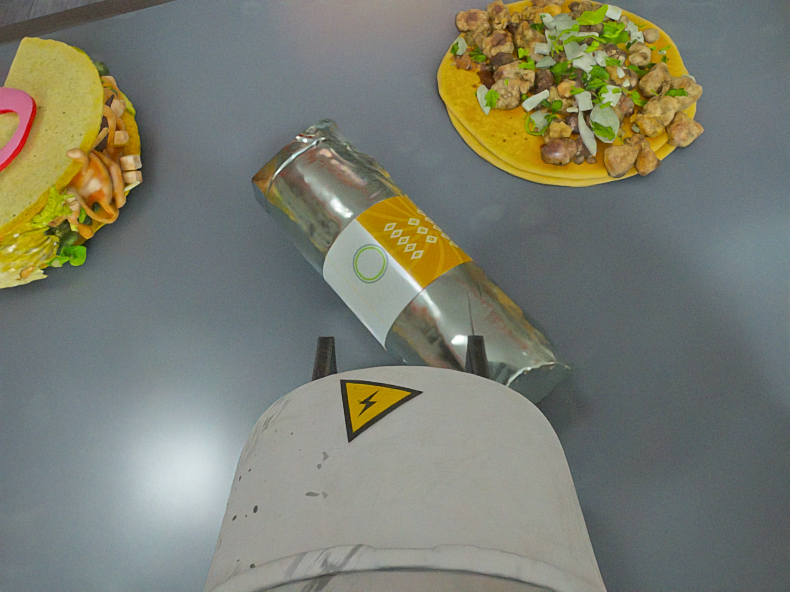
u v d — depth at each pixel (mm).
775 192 266
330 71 307
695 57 306
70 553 202
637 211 262
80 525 207
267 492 109
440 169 276
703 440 216
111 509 209
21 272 244
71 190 243
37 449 219
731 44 310
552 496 110
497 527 98
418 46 314
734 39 311
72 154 238
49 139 251
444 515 98
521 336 188
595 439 217
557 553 98
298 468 110
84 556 202
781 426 217
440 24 321
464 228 260
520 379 185
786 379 226
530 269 250
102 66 276
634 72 282
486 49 299
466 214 264
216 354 235
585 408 222
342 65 308
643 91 284
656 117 272
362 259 205
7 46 321
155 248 259
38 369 234
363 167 222
